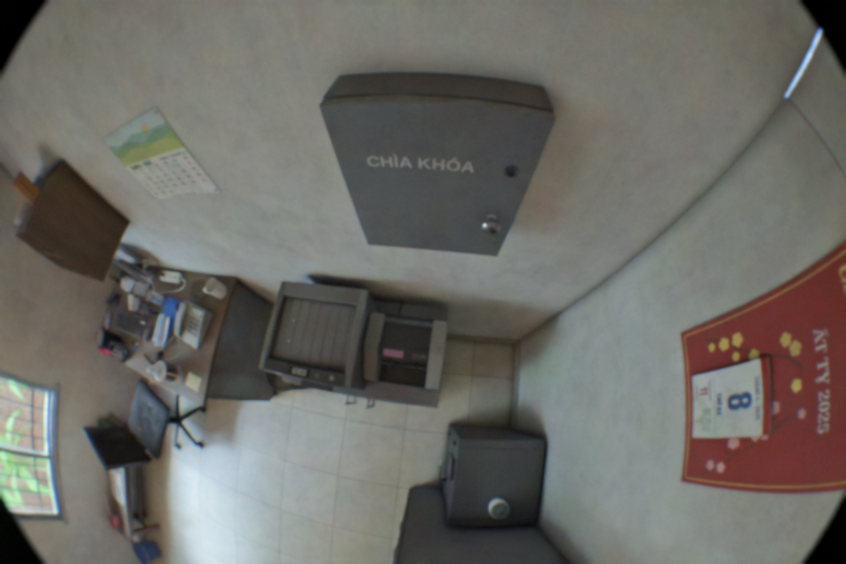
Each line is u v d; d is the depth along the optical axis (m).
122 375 1.340
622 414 0.597
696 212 0.401
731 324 0.294
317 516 1.328
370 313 1.030
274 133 0.421
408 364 1.038
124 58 0.177
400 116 0.299
